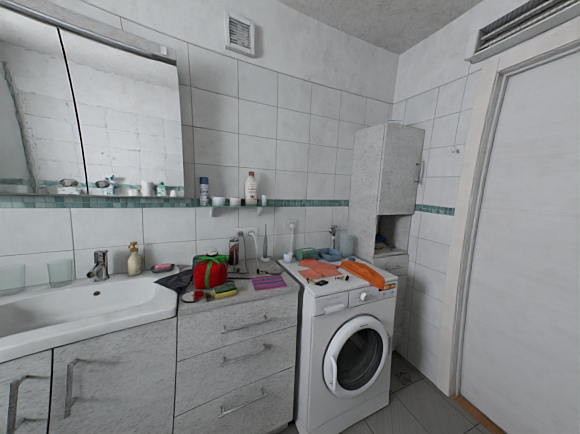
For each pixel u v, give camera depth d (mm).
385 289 1357
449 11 1498
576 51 1197
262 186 1533
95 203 1168
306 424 1243
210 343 1027
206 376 1042
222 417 1107
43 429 834
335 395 1288
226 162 1407
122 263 1250
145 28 1169
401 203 1701
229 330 1013
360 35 1686
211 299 1018
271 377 1200
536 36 1250
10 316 1000
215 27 1300
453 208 1538
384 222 2024
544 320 1286
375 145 1615
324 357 1227
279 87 1492
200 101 1302
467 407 1586
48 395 822
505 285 1400
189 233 1371
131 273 1209
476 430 1464
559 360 1262
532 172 1293
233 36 1327
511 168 1361
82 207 1152
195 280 1096
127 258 1256
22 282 1115
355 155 1804
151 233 1285
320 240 1815
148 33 1175
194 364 1010
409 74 1830
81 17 945
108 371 877
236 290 1063
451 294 1563
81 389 854
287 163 1592
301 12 1499
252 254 1570
